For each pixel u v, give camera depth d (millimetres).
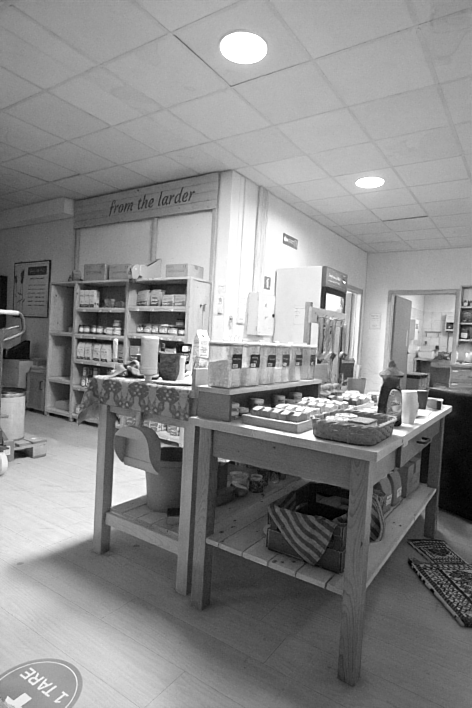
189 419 1859
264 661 1518
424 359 9809
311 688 1411
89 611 1735
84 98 3239
